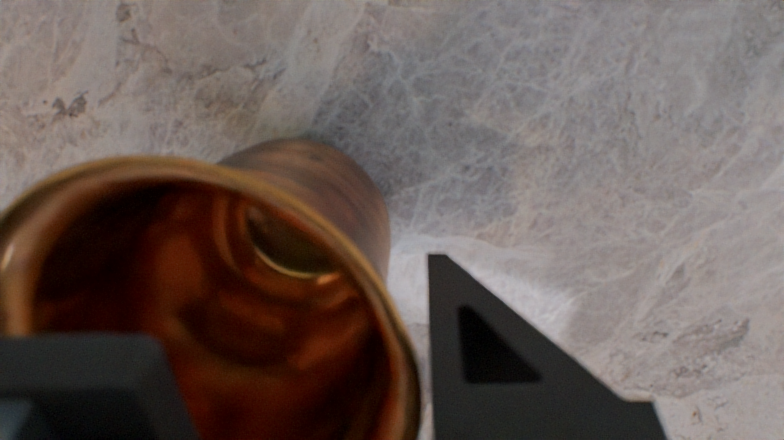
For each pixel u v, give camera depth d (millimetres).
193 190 98
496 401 87
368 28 174
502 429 83
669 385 202
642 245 187
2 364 65
